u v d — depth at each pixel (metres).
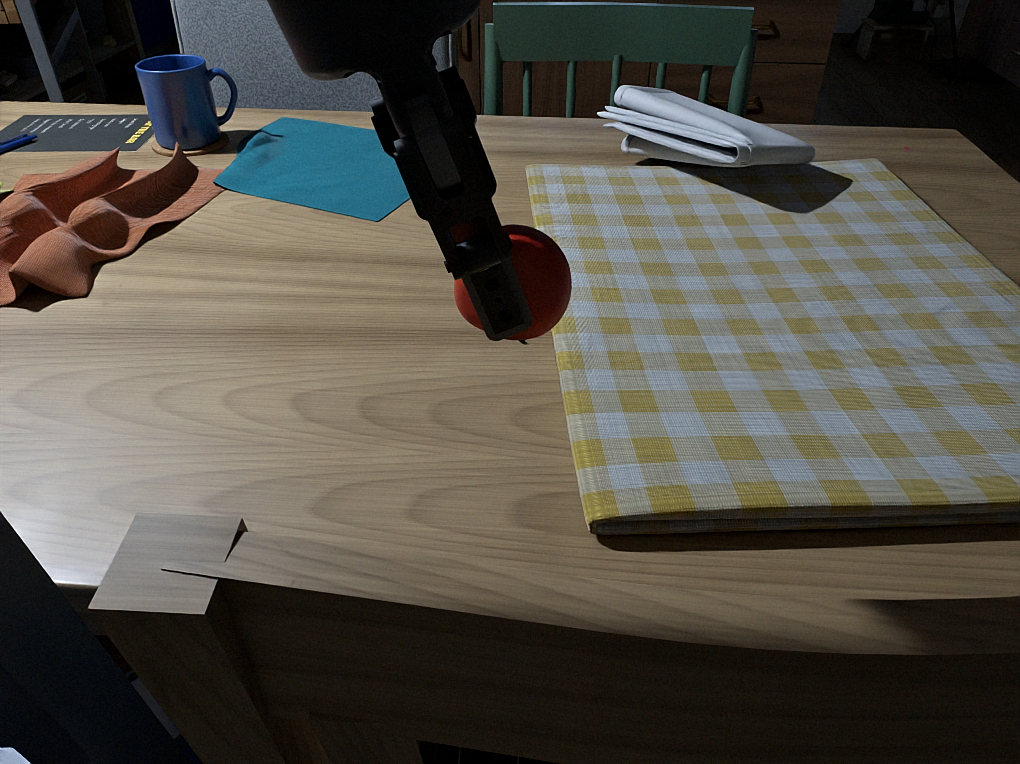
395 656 0.233
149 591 0.221
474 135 0.296
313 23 0.261
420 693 0.244
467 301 0.349
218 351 0.611
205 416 0.546
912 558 0.446
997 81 3.928
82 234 0.727
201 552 0.230
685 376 0.567
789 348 0.602
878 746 0.233
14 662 0.272
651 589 0.221
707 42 1.101
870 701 0.218
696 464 0.481
